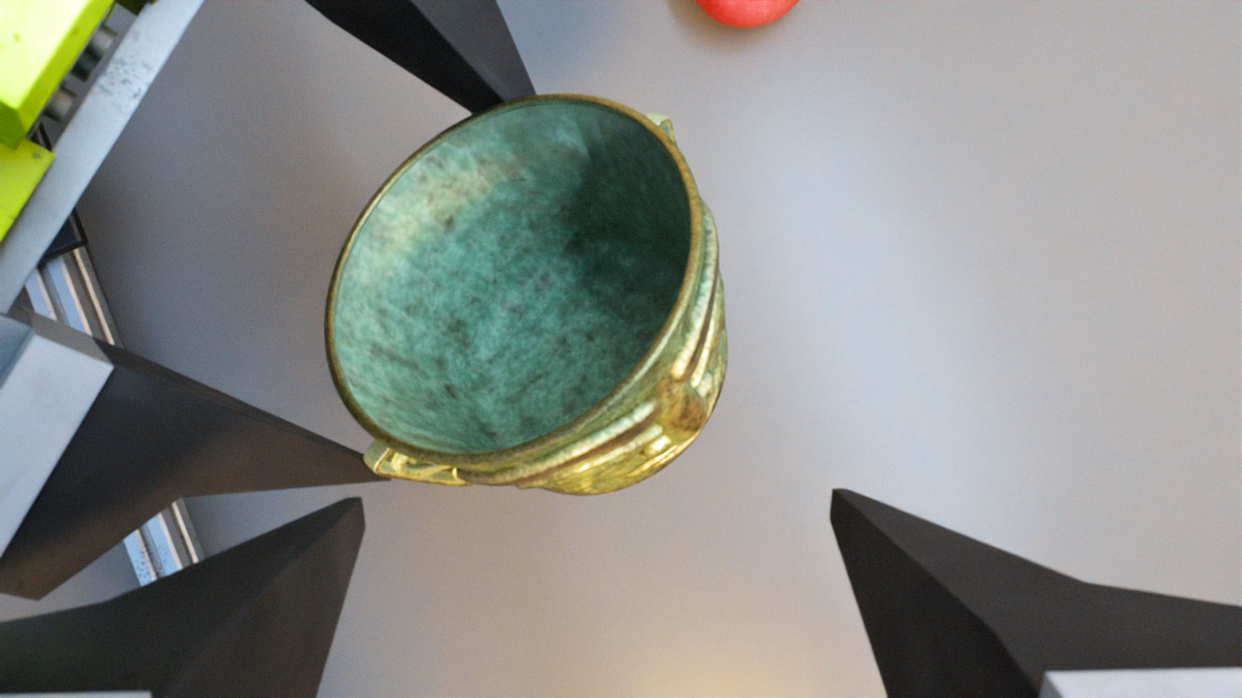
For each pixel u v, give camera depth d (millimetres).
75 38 103
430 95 351
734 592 342
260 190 354
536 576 346
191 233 355
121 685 73
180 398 130
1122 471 335
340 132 353
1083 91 338
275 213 354
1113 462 335
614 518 345
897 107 342
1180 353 335
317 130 353
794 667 340
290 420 352
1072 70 338
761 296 343
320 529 114
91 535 124
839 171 342
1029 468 337
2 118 100
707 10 325
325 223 353
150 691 72
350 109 353
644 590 344
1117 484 335
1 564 117
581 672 345
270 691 94
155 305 356
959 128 340
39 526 119
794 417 342
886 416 340
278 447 146
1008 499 337
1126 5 338
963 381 339
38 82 101
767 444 342
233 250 354
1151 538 334
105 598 355
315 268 353
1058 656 75
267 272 354
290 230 353
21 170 119
